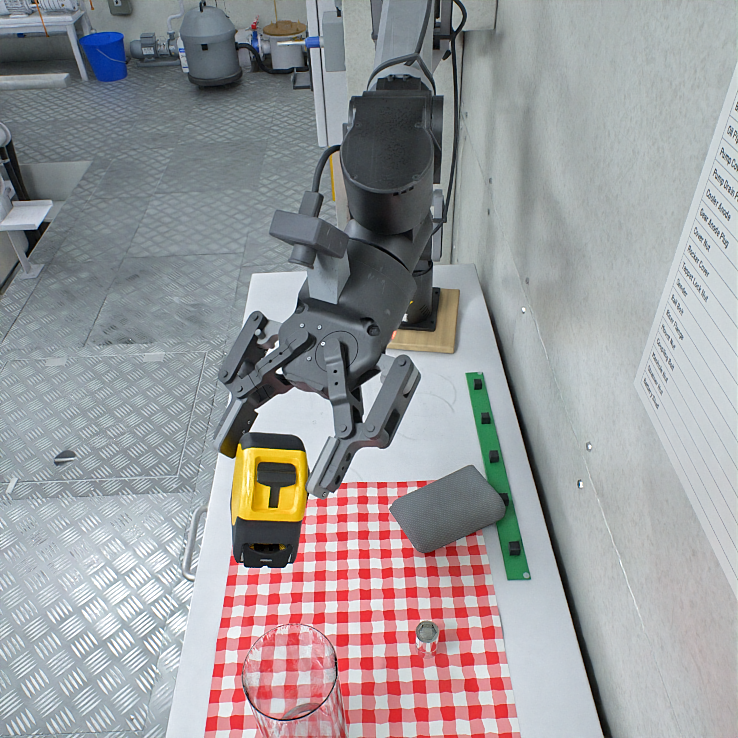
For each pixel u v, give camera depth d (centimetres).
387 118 41.4
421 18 57.7
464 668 57.3
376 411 41.6
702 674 38.4
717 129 33.9
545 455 71.6
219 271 274.1
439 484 68.4
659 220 41.4
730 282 33.3
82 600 164.6
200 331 244.3
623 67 45.9
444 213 79.9
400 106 41.6
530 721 54.0
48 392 222.4
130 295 263.5
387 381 42.2
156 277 272.5
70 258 286.2
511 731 53.4
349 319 45.0
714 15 34.0
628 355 47.3
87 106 424.6
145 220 309.0
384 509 69.9
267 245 288.2
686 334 38.1
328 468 41.7
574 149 57.2
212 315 251.5
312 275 43.5
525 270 76.6
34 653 154.9
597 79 51.0
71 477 194.3
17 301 263.3
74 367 231.6
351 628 60.2
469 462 74.5
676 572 41.2
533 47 68.9
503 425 78.6
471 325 93.0
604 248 51.1
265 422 80.4
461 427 78.6
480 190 103.7
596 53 50.9
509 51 79.7
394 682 56.5
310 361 45.1
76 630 158.8
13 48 495.7
